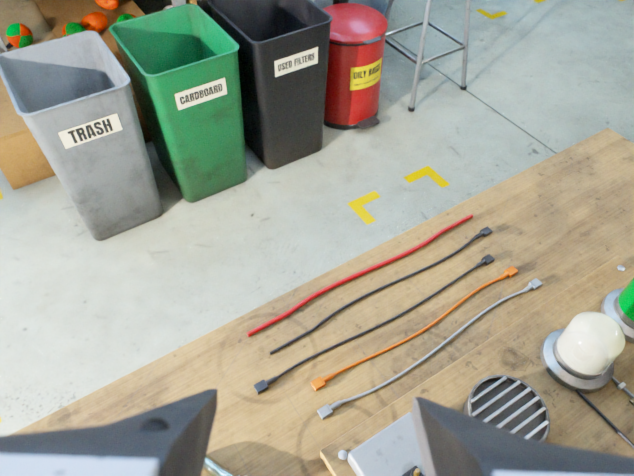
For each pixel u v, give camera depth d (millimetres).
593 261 619
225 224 1868
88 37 1660
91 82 1757
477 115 2294
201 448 127
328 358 535
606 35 2755
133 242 1812
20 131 1847
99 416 495
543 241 639
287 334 553
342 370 523
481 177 2033
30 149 1910
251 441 480
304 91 1854
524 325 544
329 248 1796
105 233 1796
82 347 1545
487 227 647
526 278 602
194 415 118
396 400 491
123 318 1611
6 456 85
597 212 671
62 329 1585
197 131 1712
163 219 1883
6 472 81
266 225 1865
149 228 1855
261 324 561
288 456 471
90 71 1732
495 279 597
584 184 705
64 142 1475
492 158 2107
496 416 457
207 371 525
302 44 1705
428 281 599
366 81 2061
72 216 1892
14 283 1697
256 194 1968
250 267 1742
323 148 2145
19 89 1642
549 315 552
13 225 1862
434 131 2220
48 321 1603
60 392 1454
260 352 539
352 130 2223
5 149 1860
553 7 2959
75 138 1485
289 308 575
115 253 1780
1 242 1810
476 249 630
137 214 1817
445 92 2409
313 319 566
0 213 1900
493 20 2858
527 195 691
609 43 2701
